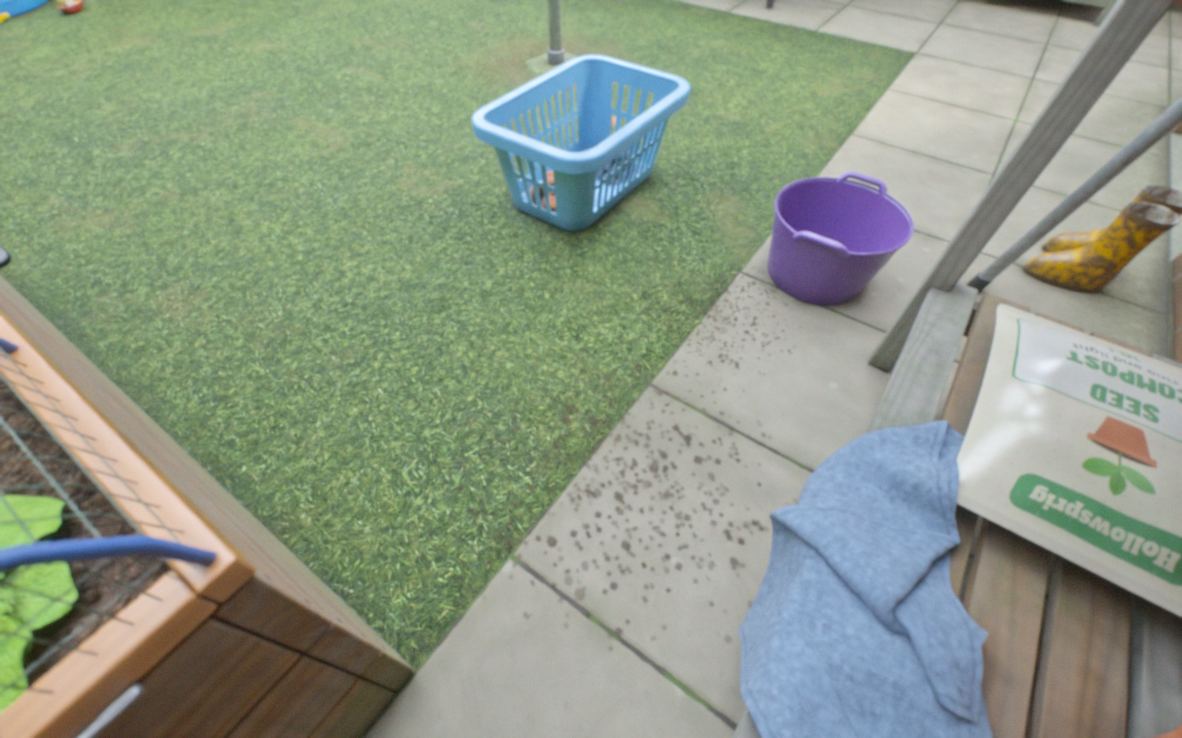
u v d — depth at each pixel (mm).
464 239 1353
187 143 1664
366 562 823
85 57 2102
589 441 967
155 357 1094
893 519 626
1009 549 610
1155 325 1162
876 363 1071
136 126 1735
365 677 603
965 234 816
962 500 600
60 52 2134
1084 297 1219
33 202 1453
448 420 996
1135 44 587
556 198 1293
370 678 615
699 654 743
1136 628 566
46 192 1485
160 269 1273
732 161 1604
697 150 1646
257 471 926
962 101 1872
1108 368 670
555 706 703
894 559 559
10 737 285
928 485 613
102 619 389
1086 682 525
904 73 2026
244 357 1095
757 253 1319
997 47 2199
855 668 502
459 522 867
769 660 533
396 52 2143
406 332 1142
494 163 1593
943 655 492
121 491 377
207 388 1043
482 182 1525
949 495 600
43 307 1188
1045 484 584
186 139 1679
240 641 390
